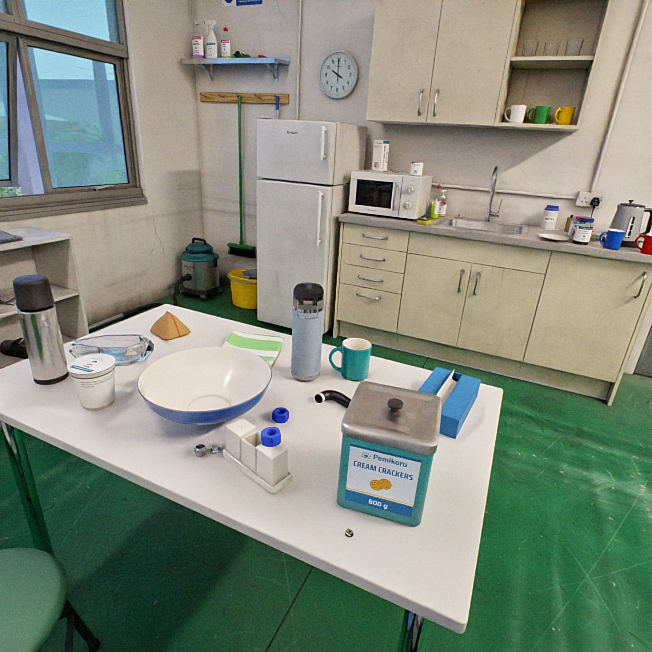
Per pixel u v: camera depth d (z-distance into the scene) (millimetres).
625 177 2597
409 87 2632
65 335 2766
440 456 902
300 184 2783
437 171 3027
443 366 2871
